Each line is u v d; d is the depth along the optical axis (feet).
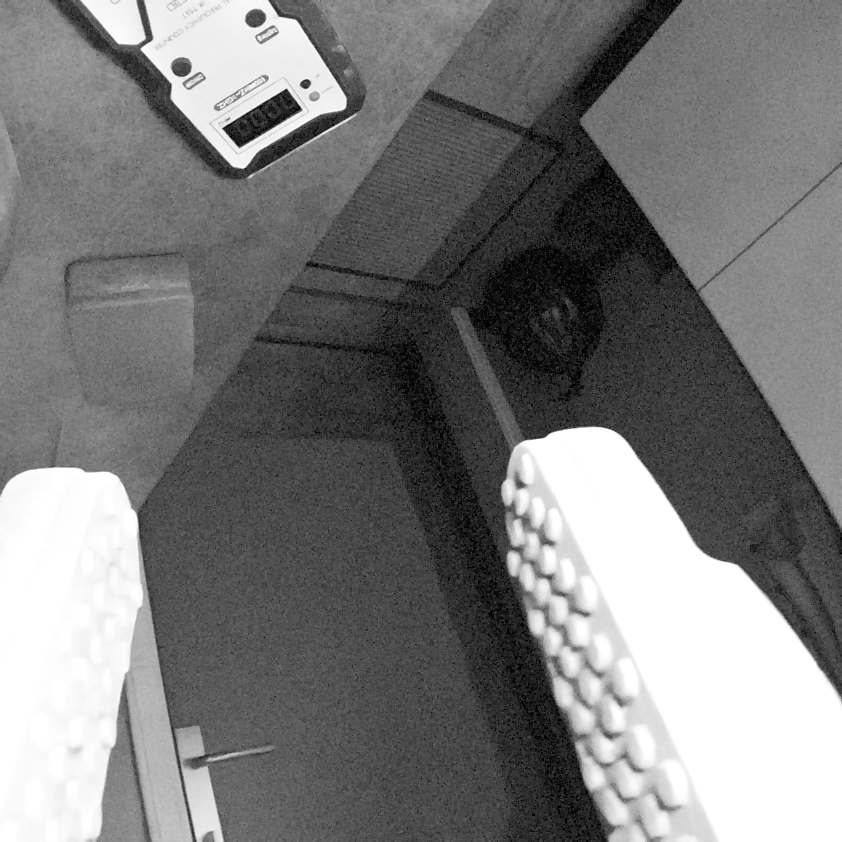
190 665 4.325
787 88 3.521
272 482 5.536
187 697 4.186
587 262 6.892
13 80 0.884
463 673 5.306
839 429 3.189
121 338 1.221
